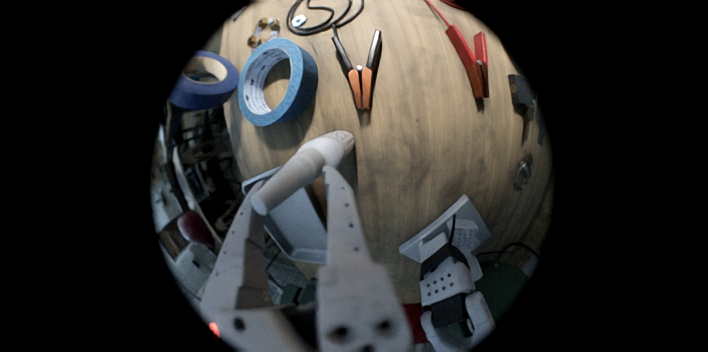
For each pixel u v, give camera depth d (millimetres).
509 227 149
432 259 112
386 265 243
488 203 143
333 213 54
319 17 80
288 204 198
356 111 133
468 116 106
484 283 122
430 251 127
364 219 195
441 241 123
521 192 116
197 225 815
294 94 101
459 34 51
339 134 108
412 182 157
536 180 94
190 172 1847
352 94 125
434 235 170
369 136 143
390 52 96
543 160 74
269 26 76
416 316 335
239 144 180
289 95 102
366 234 209
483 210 150
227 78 101
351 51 102
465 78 87
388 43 91
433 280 95
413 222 183
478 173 130
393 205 176
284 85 129
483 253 187
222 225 1177
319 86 126
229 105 149
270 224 217
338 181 68
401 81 109
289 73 121
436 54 84
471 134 114
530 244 112
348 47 100
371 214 189
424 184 154
